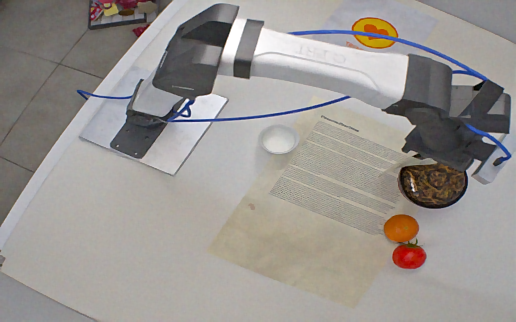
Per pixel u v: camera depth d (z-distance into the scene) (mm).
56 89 1722
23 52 1770
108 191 854
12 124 1690
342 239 829
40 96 1716
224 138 877
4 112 1703
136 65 917
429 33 930
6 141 1673
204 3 953
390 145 871
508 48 926
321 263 819
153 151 858
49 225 839
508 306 788
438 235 828
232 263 821
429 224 834
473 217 835
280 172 860
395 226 786
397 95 447
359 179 856
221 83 905
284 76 469
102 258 823
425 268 813
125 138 854
